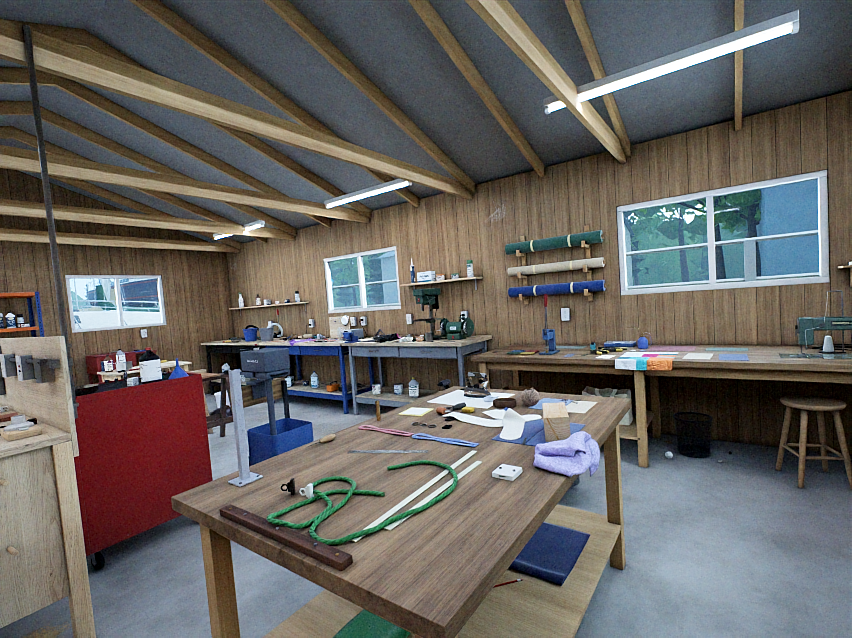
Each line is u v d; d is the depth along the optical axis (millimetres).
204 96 2256
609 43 2731
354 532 964
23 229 5412
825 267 3017
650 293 3680
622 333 3831
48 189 1711
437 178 4051
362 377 5835
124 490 2348
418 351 4463
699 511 2425
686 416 3359
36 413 2019
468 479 1236
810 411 3122
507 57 2922
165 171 4913
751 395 3320
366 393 5163
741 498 2534
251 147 4151
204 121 4004
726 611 1684
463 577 805
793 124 3037
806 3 2354
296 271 6467
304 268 6350
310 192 5199
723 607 1705
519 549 930
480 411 1956
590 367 3239
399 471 1332
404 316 5301
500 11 1675
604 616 1704
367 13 2701
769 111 3107
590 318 3983
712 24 2532
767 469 2886
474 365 4770
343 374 5191
